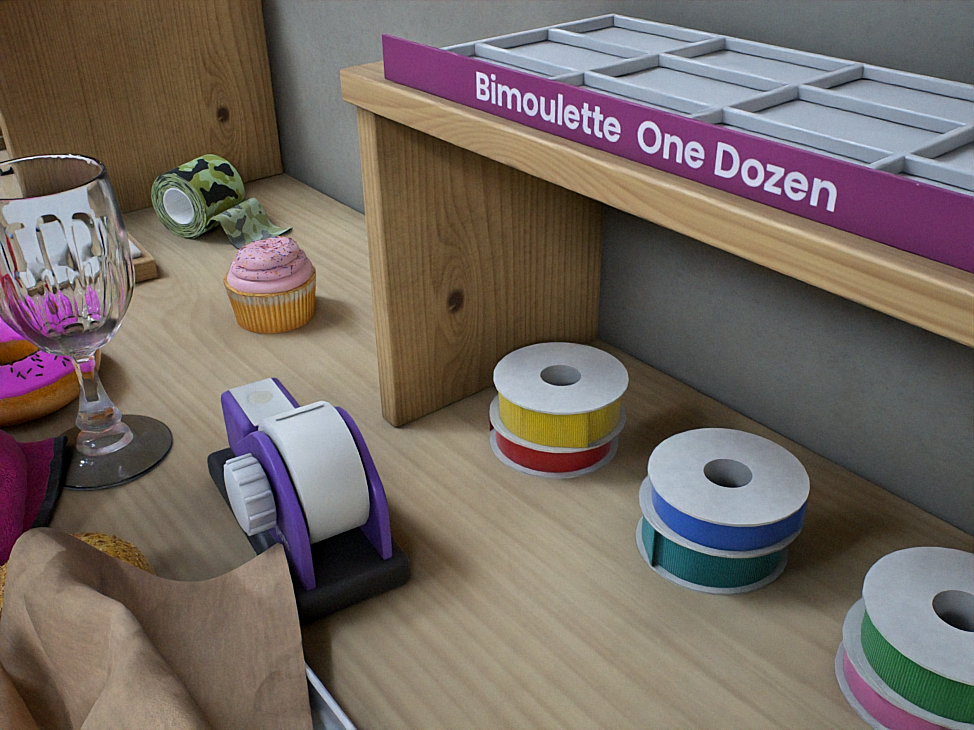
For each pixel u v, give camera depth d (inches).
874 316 18.71
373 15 28.60
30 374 21.54
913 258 10.56
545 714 14.99
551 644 16.22
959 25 15.66
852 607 15.84
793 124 13.61
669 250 22.39
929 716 13.91
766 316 20.80
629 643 16.21
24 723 13.10
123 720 11.02
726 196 12.22
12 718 12.99
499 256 21.63
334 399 22.81
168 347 25.05
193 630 15.90
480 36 25.11
